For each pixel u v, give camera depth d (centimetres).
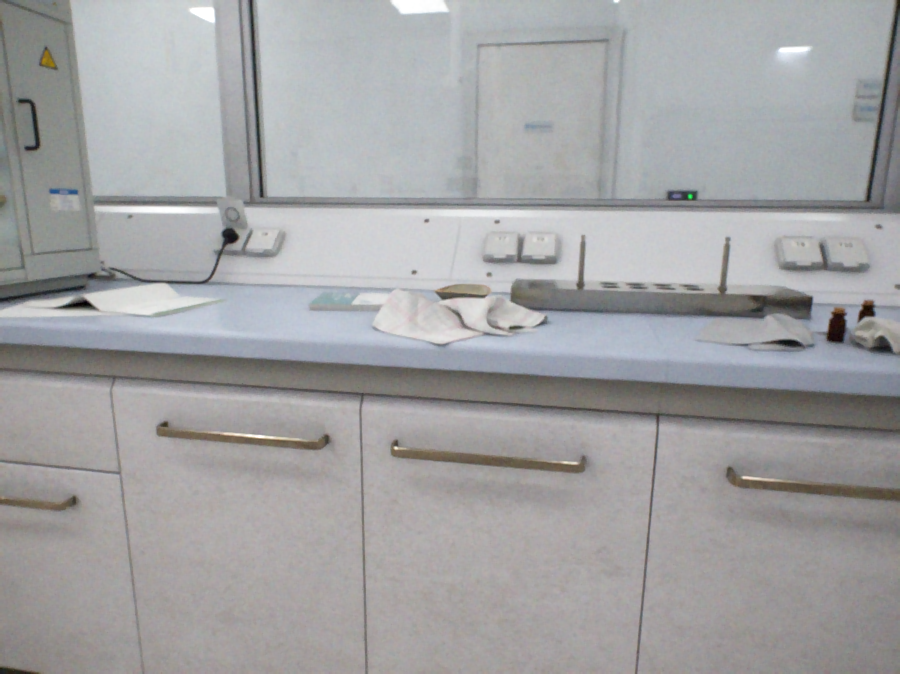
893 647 89.8
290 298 131.8
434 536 100.6
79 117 139.0
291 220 164.6
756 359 82.3
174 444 106.7
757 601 92.3
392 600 104.8
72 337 101.9
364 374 97.8
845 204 151.5
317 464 102.0
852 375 79.8
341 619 107.7
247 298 131.3
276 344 94.9
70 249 138.4
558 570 97.6
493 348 88.6
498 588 100.4
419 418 96.7
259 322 104.6
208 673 116.2
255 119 176.9
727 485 89.5
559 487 94.6
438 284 145.4
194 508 108.8
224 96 176.3
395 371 96.6
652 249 142.9
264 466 104.1
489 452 95.6
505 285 142.6
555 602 98.9
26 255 127.5
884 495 82.3
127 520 112.2
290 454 102.6
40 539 117.3
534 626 100.6
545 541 97.0
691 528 91.9
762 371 81.8
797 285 132.1
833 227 139.8
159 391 105.3
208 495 107.6
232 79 173.9
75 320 104.9
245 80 174.1
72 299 113.3
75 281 143.1
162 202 185.6
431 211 159.9
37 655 124.0
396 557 102.9
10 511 117.2
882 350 87.8
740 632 93.9
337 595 106.8
